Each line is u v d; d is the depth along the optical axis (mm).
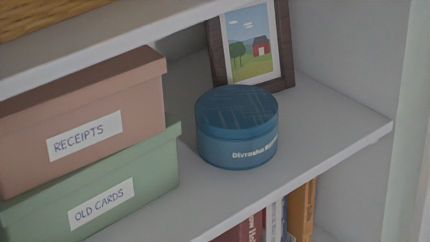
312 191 1277
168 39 1311
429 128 1233
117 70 867
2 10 694
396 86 1127
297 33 1261
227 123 1028
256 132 1026
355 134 1129
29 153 833
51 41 718
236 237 1204
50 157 854
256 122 1029
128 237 947
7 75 664
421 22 1084
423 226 1349
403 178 1257
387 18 1089
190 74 1296
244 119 1035
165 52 1319
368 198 1281
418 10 1064
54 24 749
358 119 1163
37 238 885
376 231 1298
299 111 1187
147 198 996
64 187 877
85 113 858
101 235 952
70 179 878
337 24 1176
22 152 827
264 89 1216
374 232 1304
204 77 1286
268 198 1015
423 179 1290
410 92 1149
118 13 768
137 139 928
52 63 684
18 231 860
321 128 1145
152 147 955
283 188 1030
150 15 762
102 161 903
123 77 865
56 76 693
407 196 1296
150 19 754
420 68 1138
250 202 1000
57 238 908
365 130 1137
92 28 740
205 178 1047
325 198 1379
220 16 1149
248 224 1194
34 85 681
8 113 794
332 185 1347
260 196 1010
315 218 1429
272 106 1062
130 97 891
